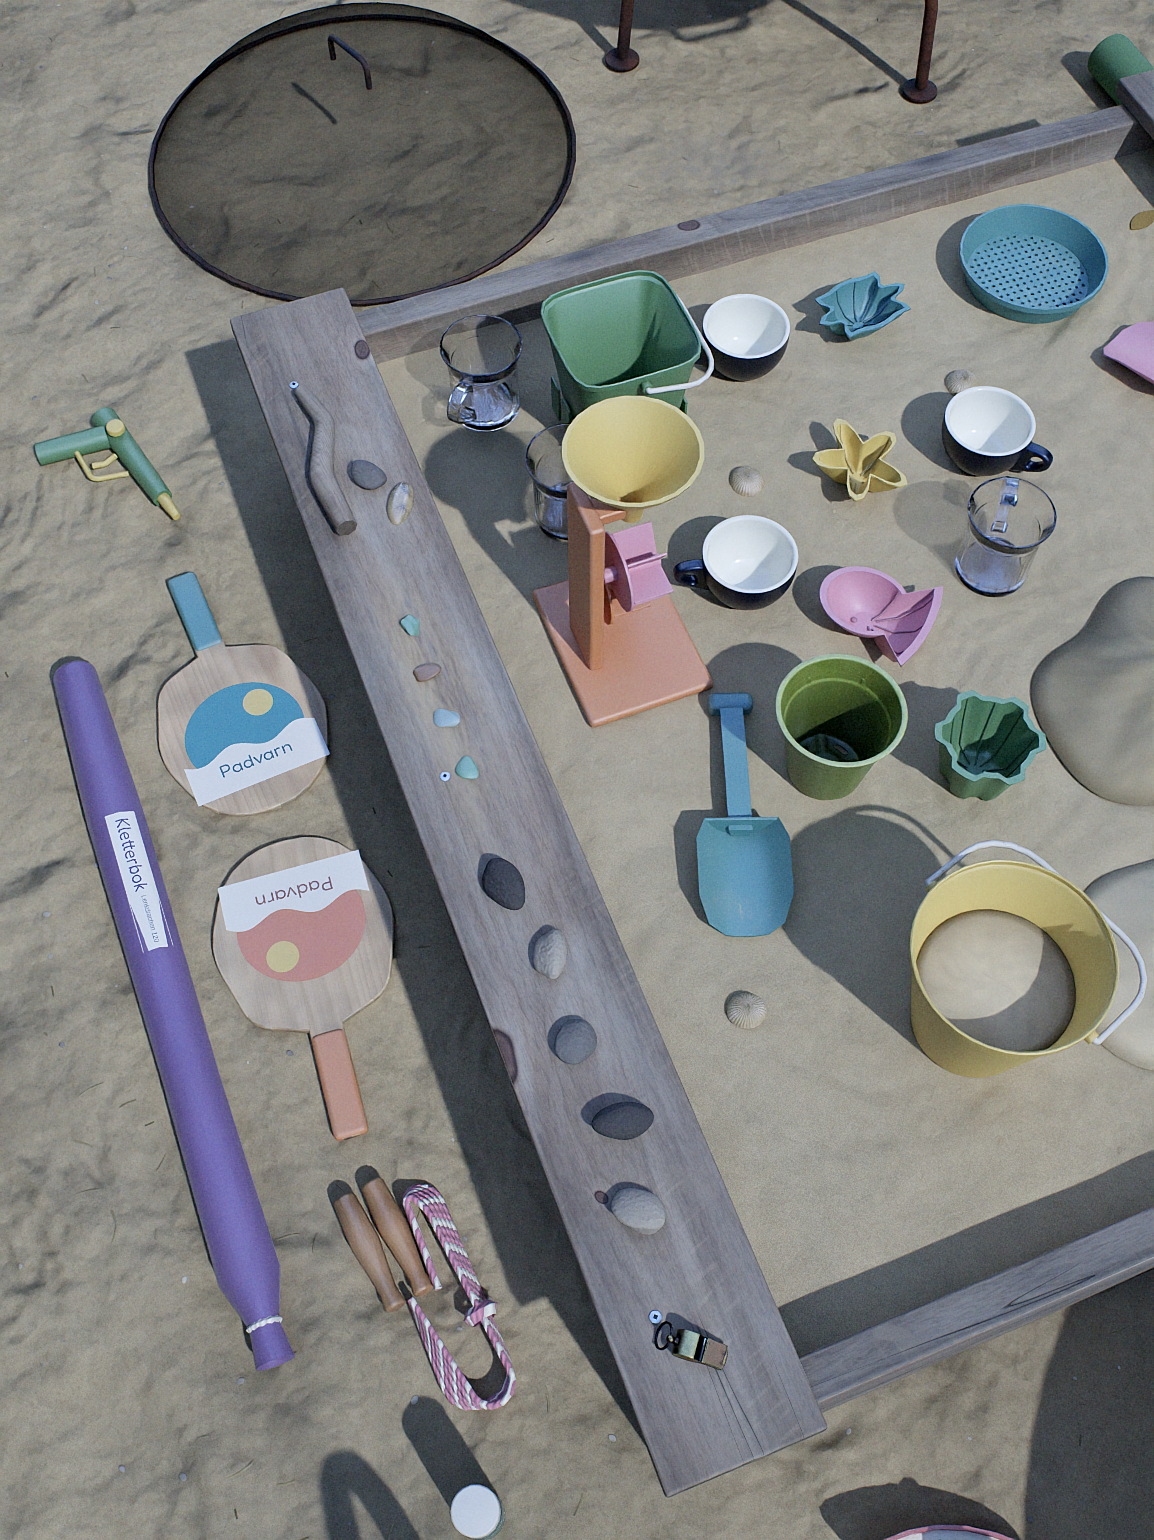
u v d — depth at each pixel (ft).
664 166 6.905
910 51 7.286
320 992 4.986
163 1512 4.292
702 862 4.535
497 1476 4.333
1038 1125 4.250
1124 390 5.528
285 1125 4.820
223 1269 4.440
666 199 6.805
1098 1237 3.942
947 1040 4.004
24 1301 4.566
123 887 5.001
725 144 6.972
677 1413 3.679
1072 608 5.079
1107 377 5.553
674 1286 3.820
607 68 7.227
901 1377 4.366
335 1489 4.318
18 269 6.603
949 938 4.176
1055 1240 4.101
